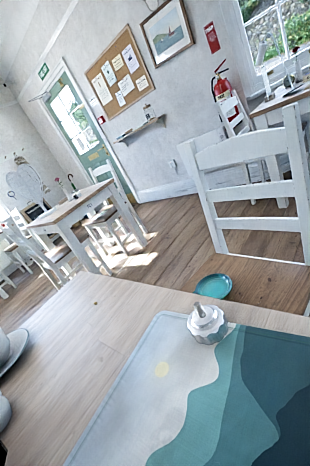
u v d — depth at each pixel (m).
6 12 2.774
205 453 0.221
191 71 2.181
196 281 0.892
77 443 0.287
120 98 2.811
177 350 0.328
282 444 0.202
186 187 3.042
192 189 3.004
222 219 0.894
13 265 4.063
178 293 0.429
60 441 0.302
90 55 2.714
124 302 0.485
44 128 4.183
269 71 1.934
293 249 1.424
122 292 0.519
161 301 0.433
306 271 0.696
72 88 3.198
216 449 0.220
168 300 0.426
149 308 0.433
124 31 2.308
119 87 2.732
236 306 0.345
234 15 1.801
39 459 0.296
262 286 0.727
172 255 2.027
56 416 0.336
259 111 1.500
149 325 0.393
